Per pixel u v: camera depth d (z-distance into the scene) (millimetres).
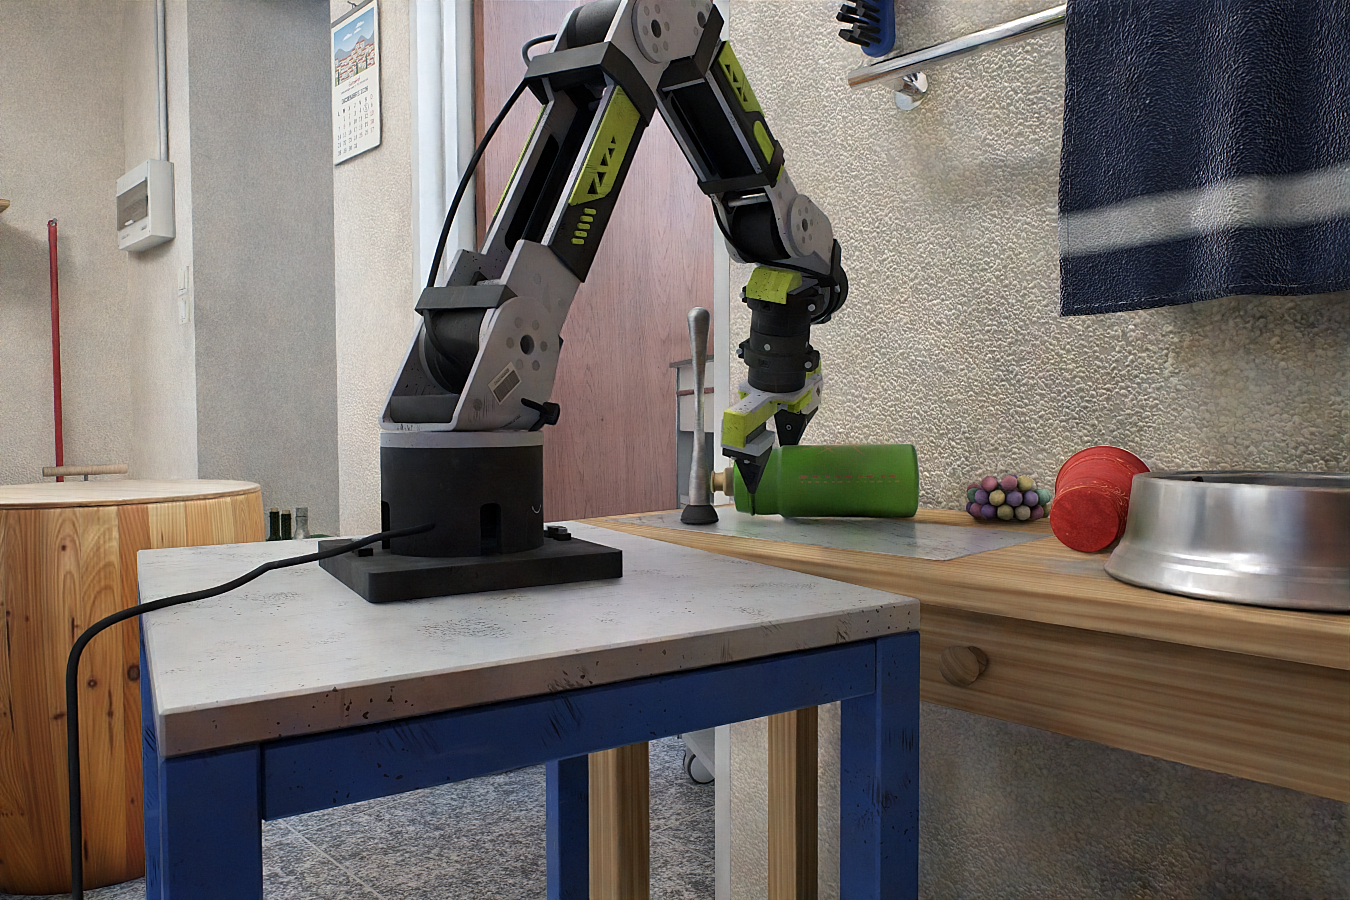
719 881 1317
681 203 2255
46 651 1398
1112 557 606
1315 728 493
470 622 411
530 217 630
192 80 2782
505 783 1925
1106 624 535
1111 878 931
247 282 2910
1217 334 849
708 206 2314
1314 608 485
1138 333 898
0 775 1419
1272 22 725
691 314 886
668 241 2231
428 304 553
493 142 1912
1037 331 968
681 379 1893
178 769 291
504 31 1922
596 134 593
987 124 1000
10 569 1382
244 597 470
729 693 402
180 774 292
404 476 507
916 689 459
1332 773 488
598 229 595
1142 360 896
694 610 434
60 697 1412
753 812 1268
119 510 1438
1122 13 805
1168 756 545
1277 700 505
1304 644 467
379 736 325
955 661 609
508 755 350
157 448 3096
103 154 3214
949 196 1034
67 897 1473
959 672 607
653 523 898
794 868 1104
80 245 3172
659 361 2222
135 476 3285
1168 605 512
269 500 2975
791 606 443
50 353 3118
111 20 3220
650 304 2199
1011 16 978
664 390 2235
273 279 2967
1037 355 969
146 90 3064
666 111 754
